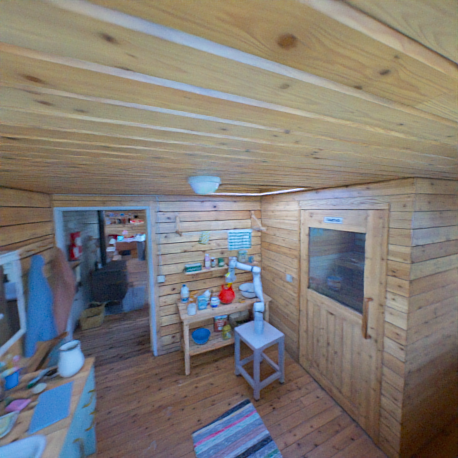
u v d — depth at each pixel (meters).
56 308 1.951
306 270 2.232
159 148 0.606
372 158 0.777
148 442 1.634
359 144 0.600
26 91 0.308
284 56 0.245
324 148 0.634
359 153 0.701
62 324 1.985
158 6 0.182
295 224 2.361
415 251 1.345
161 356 2.588
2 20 0.193
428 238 1.400
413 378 1.449
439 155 0.747
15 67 0.256
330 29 0.208
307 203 2.182
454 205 1.517
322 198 1.976
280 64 0.269
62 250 2.011
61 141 0.531
